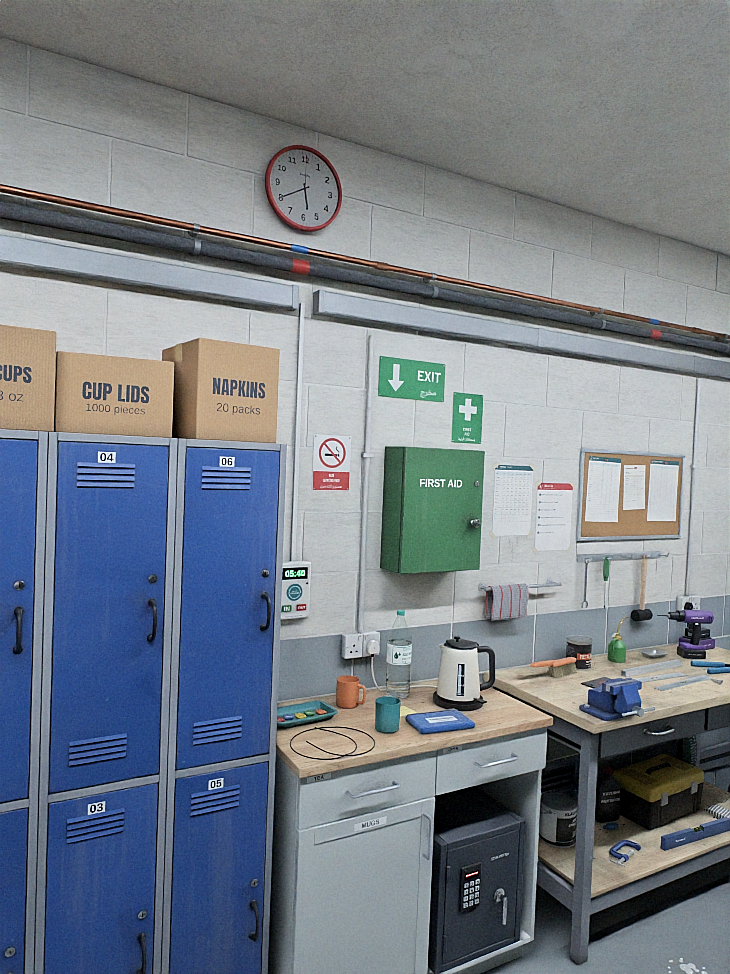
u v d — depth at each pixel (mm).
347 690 2351
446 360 2676
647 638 3340
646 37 1780
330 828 1959
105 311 2057
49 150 1960
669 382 3334
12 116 1911
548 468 2967
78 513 1624
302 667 2430
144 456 1693
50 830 1626
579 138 2337
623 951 2496
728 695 2682
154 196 2109
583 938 2421
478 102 2132
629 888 2546
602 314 3090
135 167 2077
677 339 3242
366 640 2516
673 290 3317
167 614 1739
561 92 2056
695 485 3438
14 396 1571
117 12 1766
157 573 1722
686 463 3425
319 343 2405
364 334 2492
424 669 2692
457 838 2229
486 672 2837
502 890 2315
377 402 2532
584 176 2638
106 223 1981
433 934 2211
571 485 3038
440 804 2448
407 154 2511
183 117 2140
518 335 2785
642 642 3323
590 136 2320
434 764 2135
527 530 2922
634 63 1895
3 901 1583
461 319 2641
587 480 3075
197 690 1786
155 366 1752
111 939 1707
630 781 2954
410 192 2560
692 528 3442
